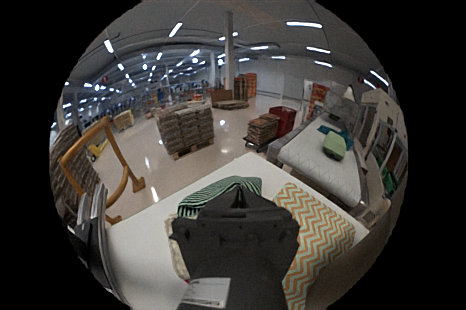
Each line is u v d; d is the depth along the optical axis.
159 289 0.062
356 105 0.370
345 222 0.138
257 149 1.787
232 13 1.958
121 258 0.083
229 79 4.448
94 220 0.092
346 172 0.239
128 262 0.084
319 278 0.055
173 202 0.229
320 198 0.217
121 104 6.162
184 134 1.627
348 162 0.279
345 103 0.452
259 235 0.051
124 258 0.087
